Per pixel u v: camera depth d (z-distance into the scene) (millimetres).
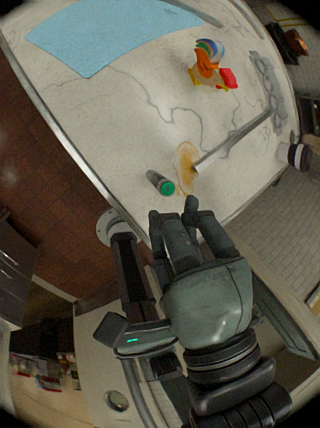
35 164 845
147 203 292
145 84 179
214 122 244
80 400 655
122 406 428
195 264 87
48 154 852
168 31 116
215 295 67
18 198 901
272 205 1357
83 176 1030
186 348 75
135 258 1069
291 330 579
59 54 99
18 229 1015
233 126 258
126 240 1248
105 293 1598
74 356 1207
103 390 581
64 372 1190
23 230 1040
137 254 1114
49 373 931
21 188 878
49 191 986
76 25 66
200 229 128
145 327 80
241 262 82
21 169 813
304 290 606
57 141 833
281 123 272
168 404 404
